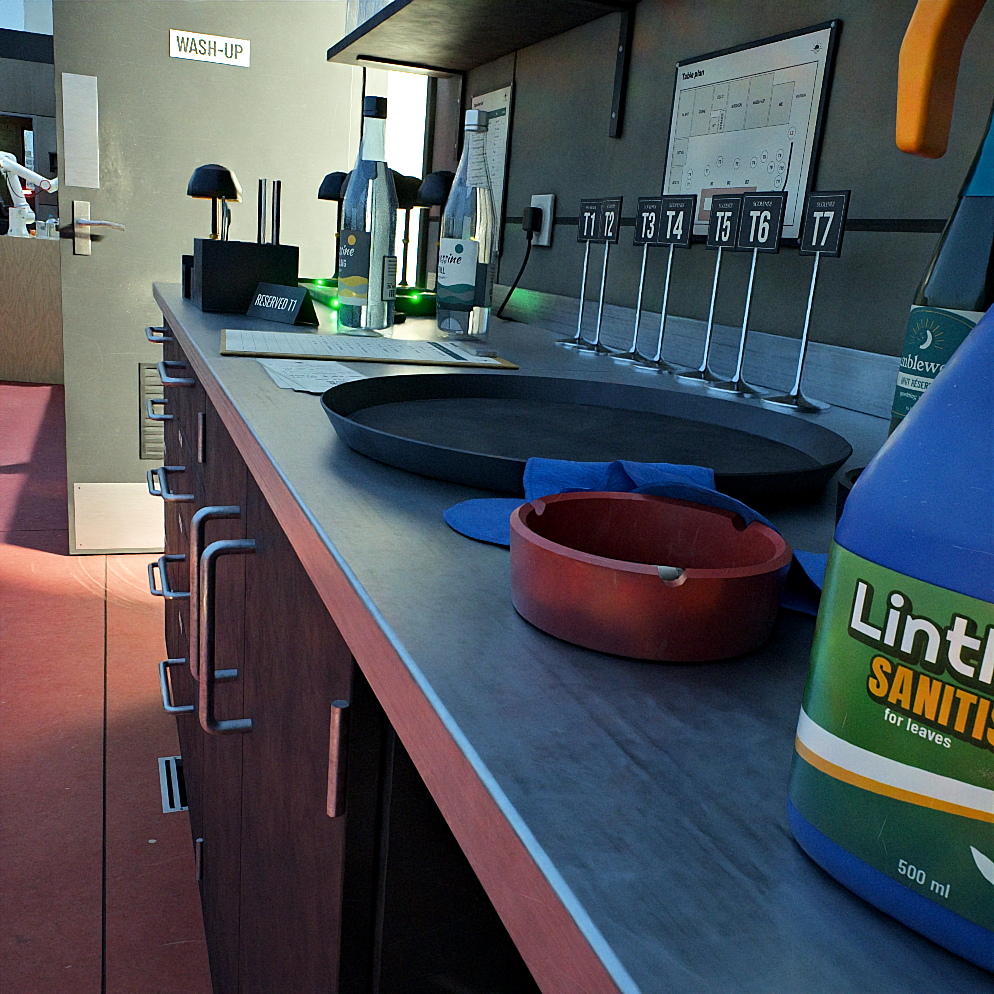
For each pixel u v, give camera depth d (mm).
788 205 1066
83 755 1939
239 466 864
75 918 1490
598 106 1488
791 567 388
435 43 1764
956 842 187
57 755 1931
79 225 2798
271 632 704
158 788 1848
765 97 1100
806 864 219
